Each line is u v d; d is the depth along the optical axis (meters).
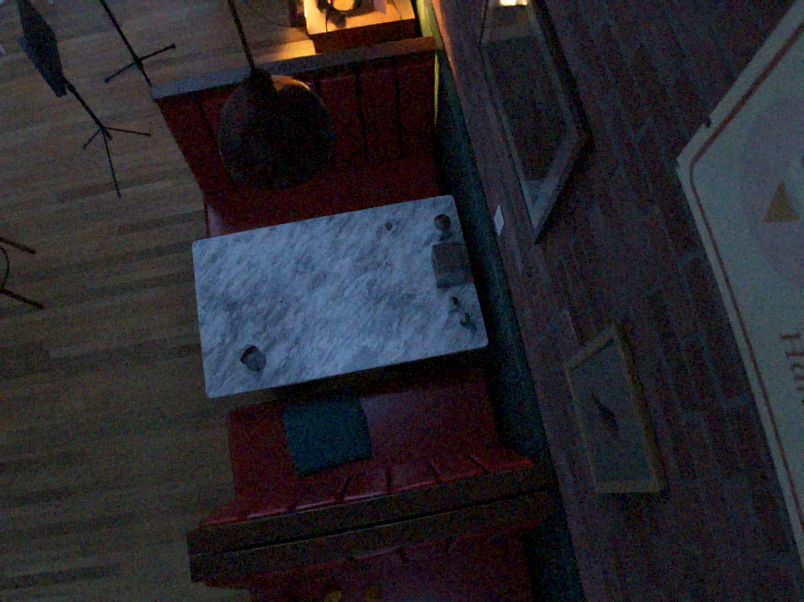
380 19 2.815
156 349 3.159
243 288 2.470
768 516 0.800
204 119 2.500
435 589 2.398
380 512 1.889
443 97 2.643
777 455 0.756
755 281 0.749
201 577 1.826
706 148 0.802
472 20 1.934
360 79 2.470
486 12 1.696
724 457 0.904
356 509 1.891
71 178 3.464
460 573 2.416
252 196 2.913
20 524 2.883
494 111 1.894
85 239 3.346
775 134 0.655
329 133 1.343
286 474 2.532
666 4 0.824
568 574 1.873
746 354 0.797
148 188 3.439
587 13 1.090
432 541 1.921
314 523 1.878
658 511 1.183
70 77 3.683
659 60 0.879
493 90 1.797
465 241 2.792
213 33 3.771
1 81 3.686
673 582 1.161
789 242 0.669
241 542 1.859
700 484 0.998
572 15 1.158
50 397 3.079
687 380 0.987
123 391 3.092
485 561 2.430
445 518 1.883
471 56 2.059
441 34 2.488
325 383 3.110
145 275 3.281
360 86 2.508
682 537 1.091
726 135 0.750
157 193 3.429
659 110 0.912
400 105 2.650
